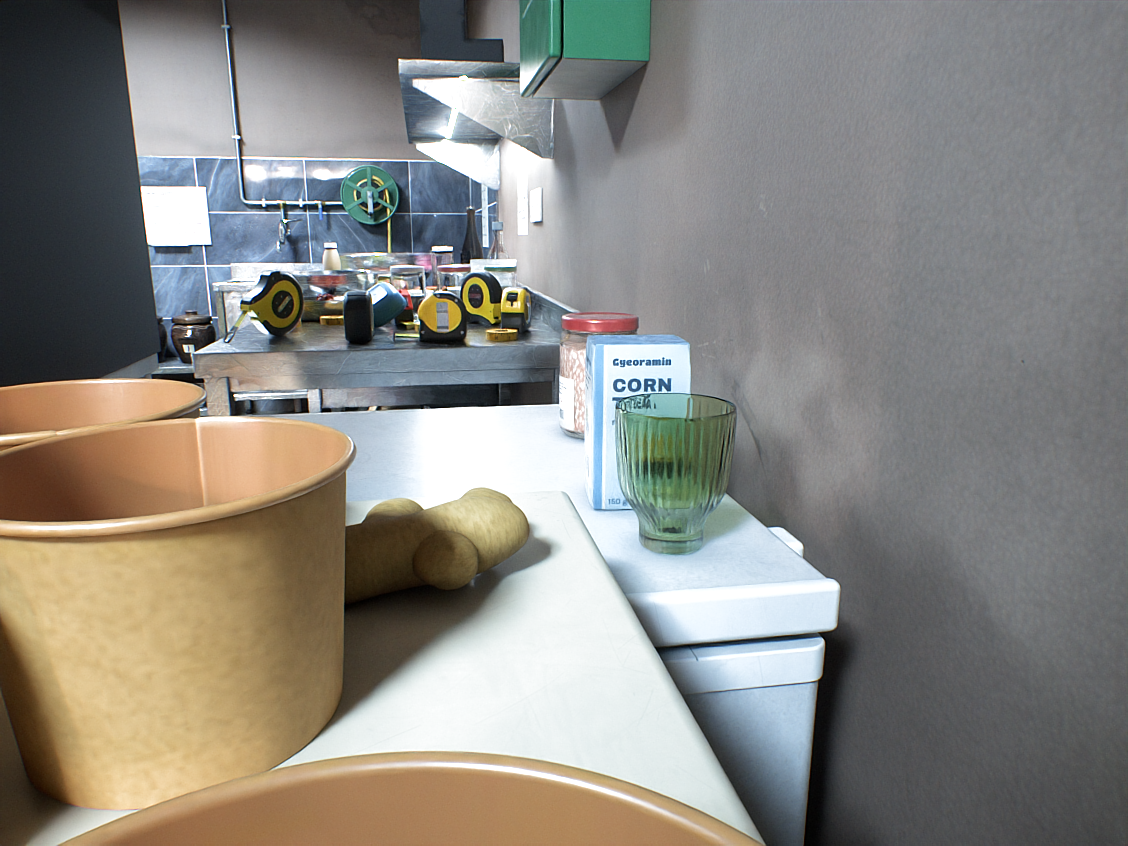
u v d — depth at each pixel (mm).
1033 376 406
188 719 178
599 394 586
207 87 4374
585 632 263
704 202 865
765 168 709
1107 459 363
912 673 520
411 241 4748
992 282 432
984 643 450
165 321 4616
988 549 444
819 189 615
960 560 468
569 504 391
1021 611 420
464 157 3022
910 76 496
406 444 803
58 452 224
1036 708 413
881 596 552
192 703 178
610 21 1025
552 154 1817
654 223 1054
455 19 1981
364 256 2709
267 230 4594
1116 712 364
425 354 1422
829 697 632
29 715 178
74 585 163
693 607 465
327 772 85
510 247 2787
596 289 1425
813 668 489
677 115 943
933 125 476
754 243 739
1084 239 371
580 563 319
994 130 426
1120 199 351
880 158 532
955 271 462
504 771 85
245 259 4611
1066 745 394
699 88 866
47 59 912
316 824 85
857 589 583
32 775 188
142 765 178
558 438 827
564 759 199
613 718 216
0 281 791
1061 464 390
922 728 511
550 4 1009
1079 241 374
